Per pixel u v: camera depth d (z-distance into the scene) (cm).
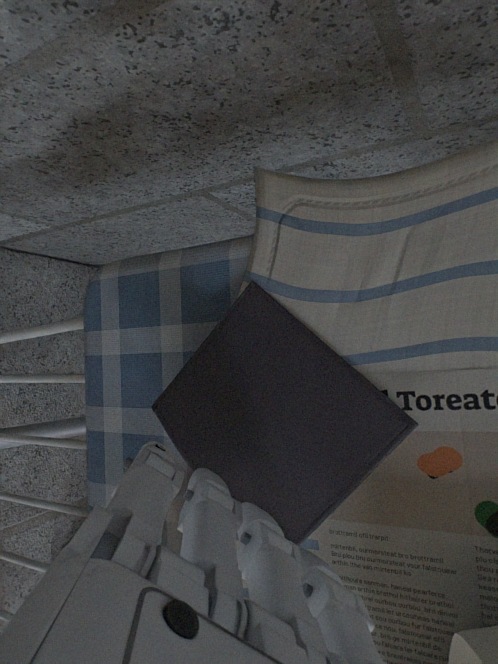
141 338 24.8
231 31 23.3
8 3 20.8
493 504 16.2
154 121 32.1
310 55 25.5
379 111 32.0
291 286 20.2
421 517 17.4
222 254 22.3
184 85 27.9
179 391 20.8
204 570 8.9
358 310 18.8
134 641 5.3
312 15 22.5
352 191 18.9
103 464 26.0
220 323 20.8
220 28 23.1
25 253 69.2
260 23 22.9
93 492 26.4
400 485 17.8
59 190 44.5
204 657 5.8
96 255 73.8
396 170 42.9
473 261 16.7
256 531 12.3
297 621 8.9
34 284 70.2
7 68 25.8
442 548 17.0
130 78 27.0
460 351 16.9
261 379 18.9
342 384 17.9
